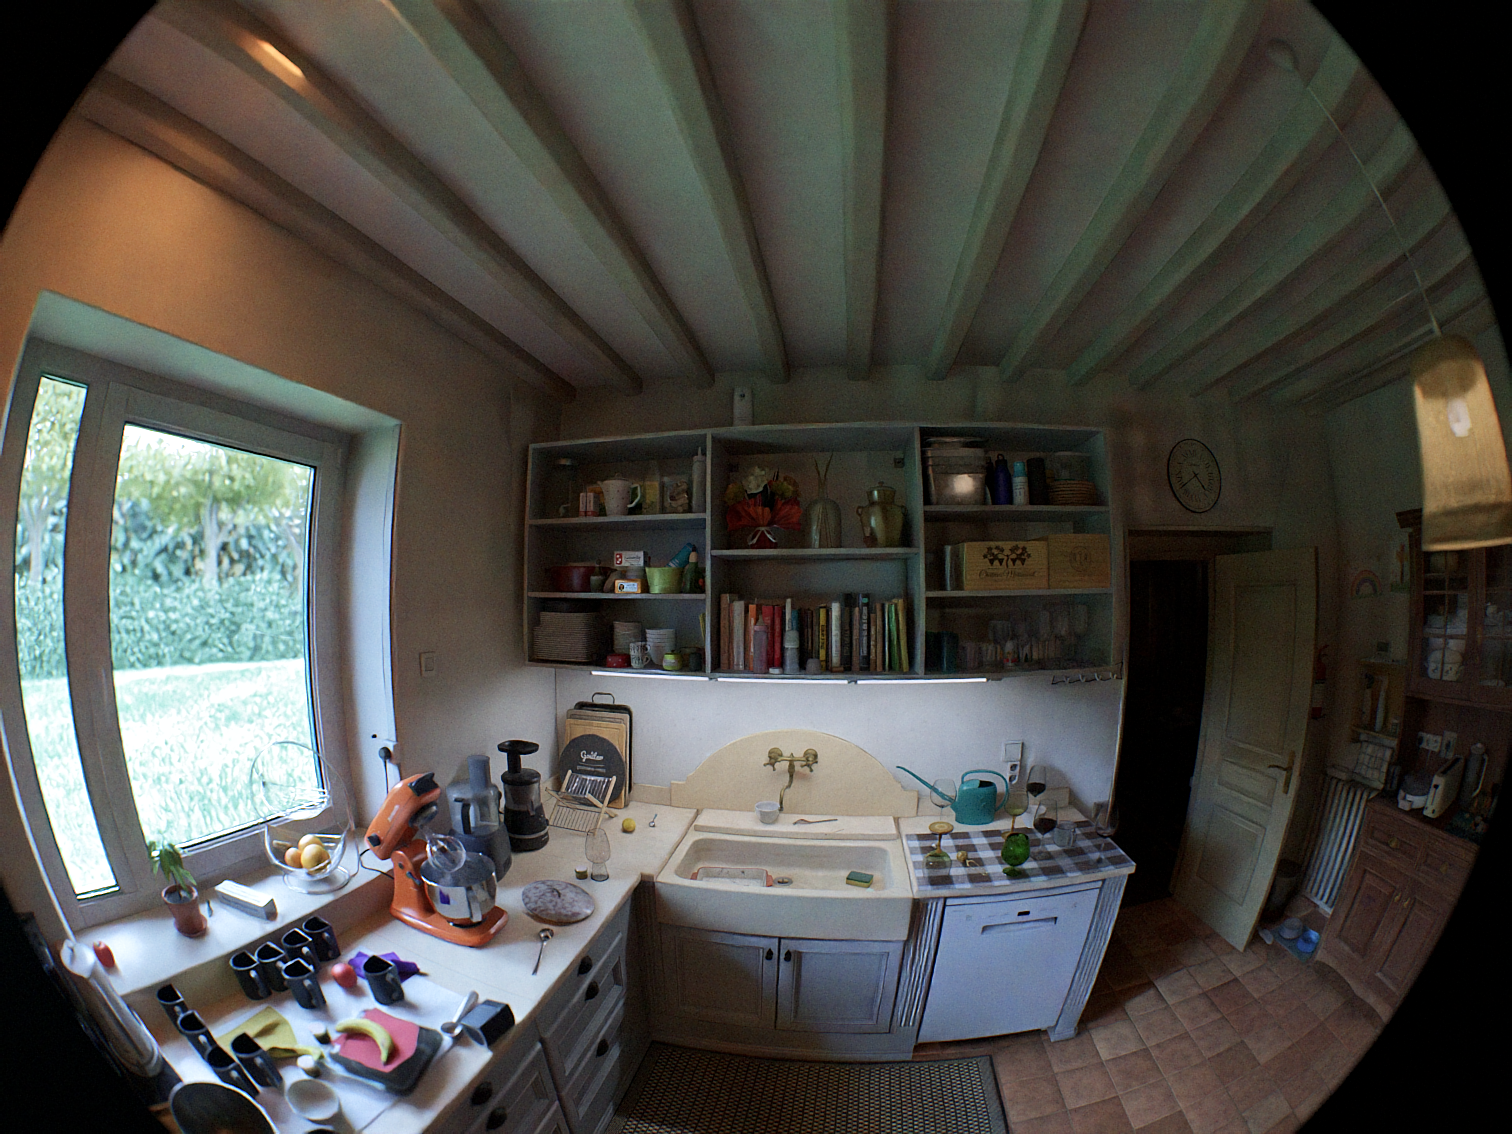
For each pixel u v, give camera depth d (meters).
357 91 0.594
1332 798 1.328
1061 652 1.996
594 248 1.251
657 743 2.310
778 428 1.915
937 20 0.558
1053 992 1.336
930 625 2.116
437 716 1.597
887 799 2.076
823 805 2.127
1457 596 0.603
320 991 0.676
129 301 0.475
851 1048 1.469
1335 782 1.334
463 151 0.877
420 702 1.520
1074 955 1.338
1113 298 1.390
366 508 1.478
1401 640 1.052
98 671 0.556
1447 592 0.624
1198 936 1.563
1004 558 1.748
